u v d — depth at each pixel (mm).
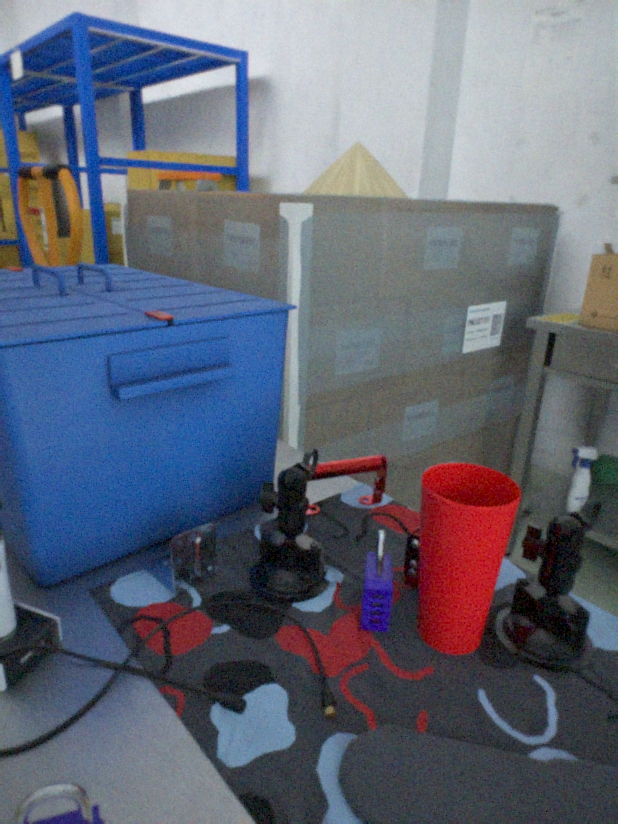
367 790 395
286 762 420
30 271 907
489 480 528
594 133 2099
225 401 674
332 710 452
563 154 2196
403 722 455
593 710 473
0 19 6307
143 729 443
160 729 443
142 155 3364
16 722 445
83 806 309
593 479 2196
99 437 577
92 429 569
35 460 539
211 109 3897
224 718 453
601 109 2066
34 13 5945
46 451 544
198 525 710
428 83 2345
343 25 2887
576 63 2099
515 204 1808
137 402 594
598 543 2143
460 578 488
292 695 476
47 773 407
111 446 590
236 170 3283
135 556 652
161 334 587
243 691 478
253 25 3403
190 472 673
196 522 705
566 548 499
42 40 2896
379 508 770
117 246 3036
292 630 547
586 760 430
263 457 749
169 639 531
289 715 458
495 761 419
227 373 634
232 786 401
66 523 583
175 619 556
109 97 4567
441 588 501
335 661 513
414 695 480
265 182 3608
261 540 615
